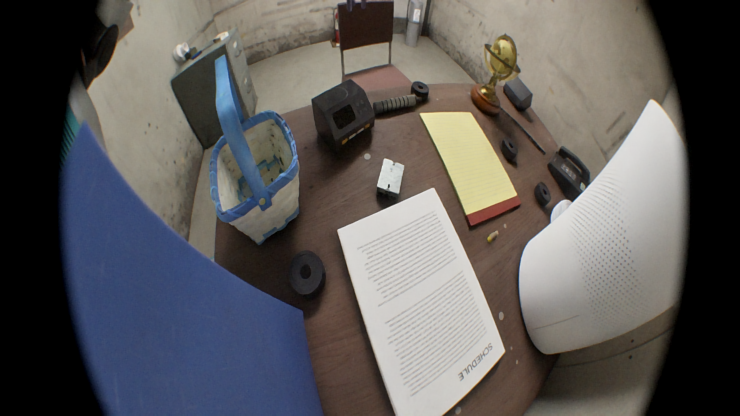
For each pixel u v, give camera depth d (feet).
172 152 2.756
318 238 1.073
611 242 0.326
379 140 1.463
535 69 4.306
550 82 3.887
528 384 0.698
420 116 1.635
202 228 3.321
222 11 4.467
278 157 1.181
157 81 1.926
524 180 1.459
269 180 1.211
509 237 1.170
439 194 1.281
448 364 0.746
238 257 0.958
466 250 1.108
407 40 8.182
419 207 1.127
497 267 1.064
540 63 4.019
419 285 0.921
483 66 6.632
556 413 0.462
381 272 0.939
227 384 0.206
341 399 0.710
